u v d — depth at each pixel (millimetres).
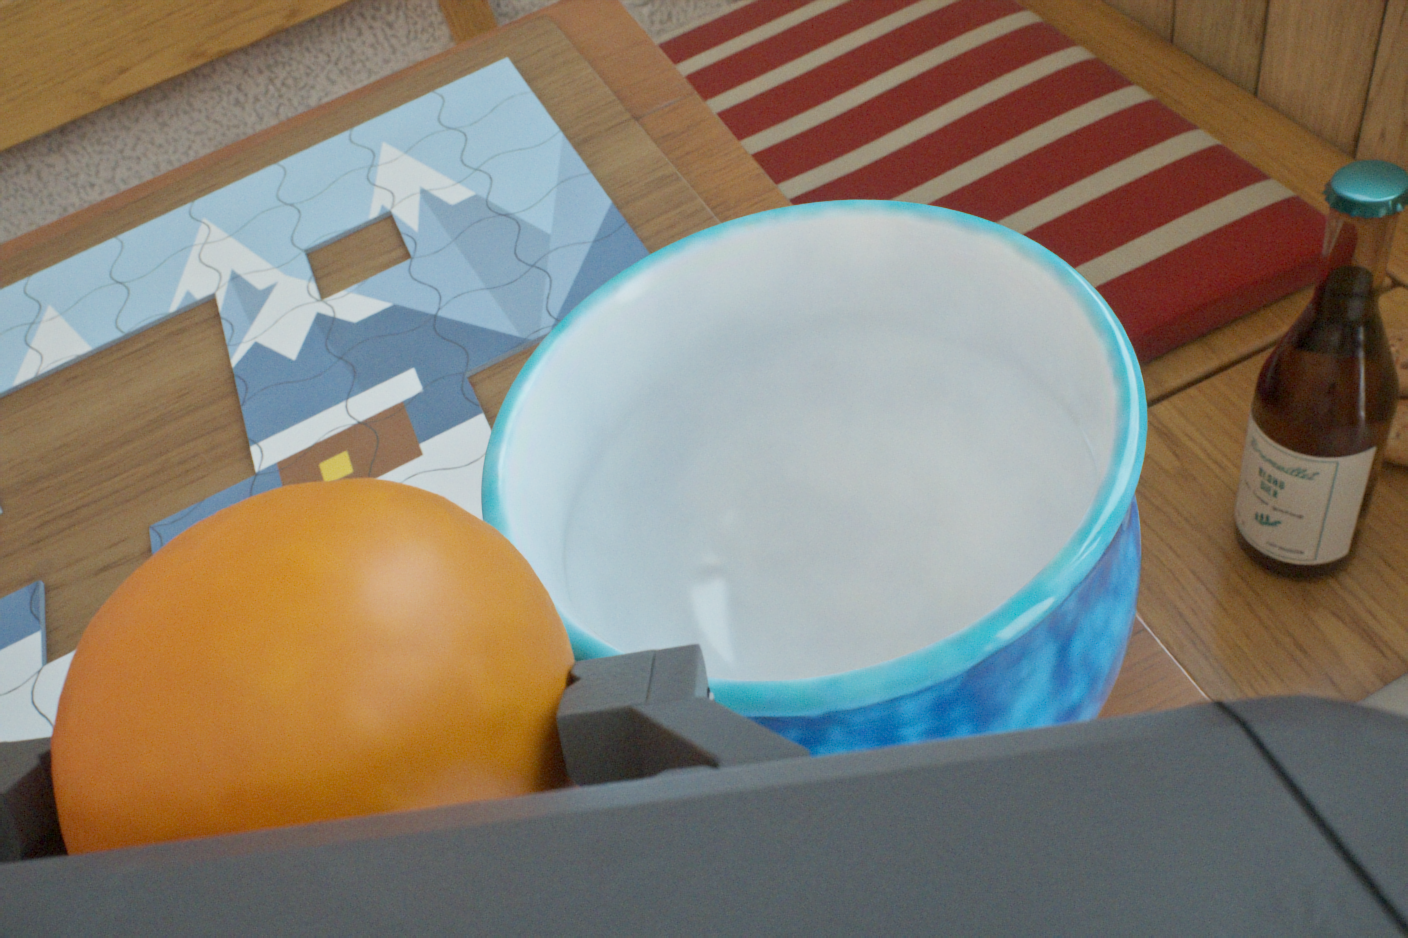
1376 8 734
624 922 69
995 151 842
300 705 110
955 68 917
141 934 76
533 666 125
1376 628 588
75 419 462
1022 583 229
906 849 71
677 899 70
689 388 238
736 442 252
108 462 440
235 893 79
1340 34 771
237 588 115
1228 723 79
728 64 1003
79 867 87
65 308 513
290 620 112
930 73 921
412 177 513
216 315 485
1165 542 648
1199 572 632
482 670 119
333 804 110
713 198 461
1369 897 60
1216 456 677
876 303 224
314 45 1017
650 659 130
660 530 247
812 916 66
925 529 246
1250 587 619
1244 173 767
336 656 112
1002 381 224
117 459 440
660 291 219
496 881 75
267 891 79
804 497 255
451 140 526
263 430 426
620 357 219
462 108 542
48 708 364
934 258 210
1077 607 165
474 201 489
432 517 127
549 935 69
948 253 207
